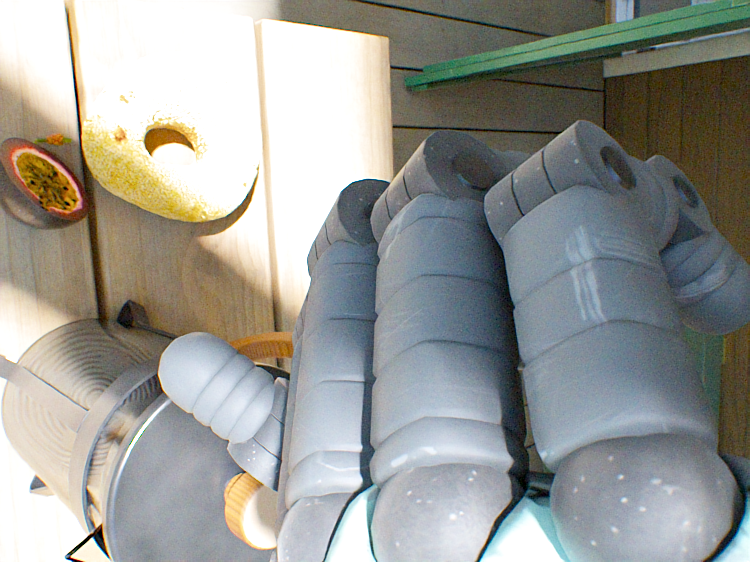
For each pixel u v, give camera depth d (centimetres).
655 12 247.1
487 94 193.0
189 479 26.7
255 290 50.2
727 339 212.3
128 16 42.4
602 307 6.0
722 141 205.4
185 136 44.4
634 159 8.4
